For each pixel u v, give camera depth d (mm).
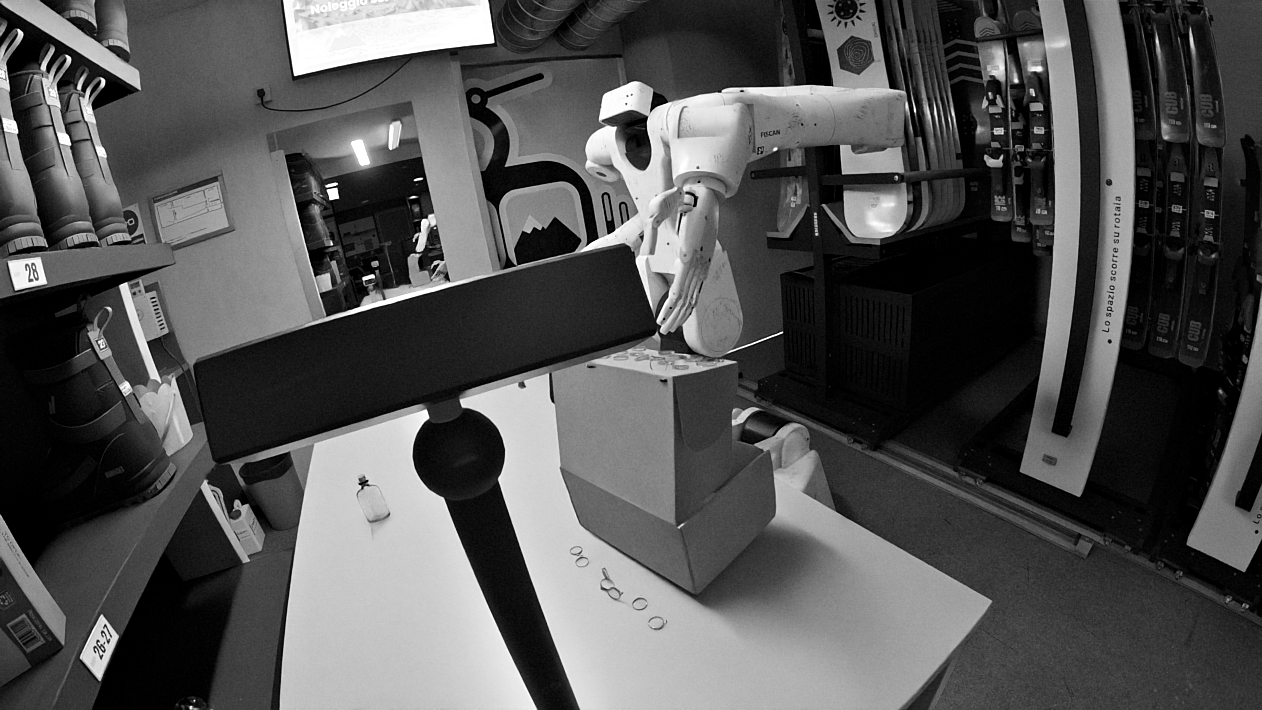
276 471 1959
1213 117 560
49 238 388
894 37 1519
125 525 472
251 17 1604
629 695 436
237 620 765
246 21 1600
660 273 1162
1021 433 1725
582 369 589
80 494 478
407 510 826
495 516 141
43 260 349
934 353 1933
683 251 532
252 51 1662
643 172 1000
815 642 449
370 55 1844
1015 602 1027
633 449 536
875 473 1762
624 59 2778
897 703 354
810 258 3433
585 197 2935
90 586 348
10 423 461
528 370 123
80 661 256
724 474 544
